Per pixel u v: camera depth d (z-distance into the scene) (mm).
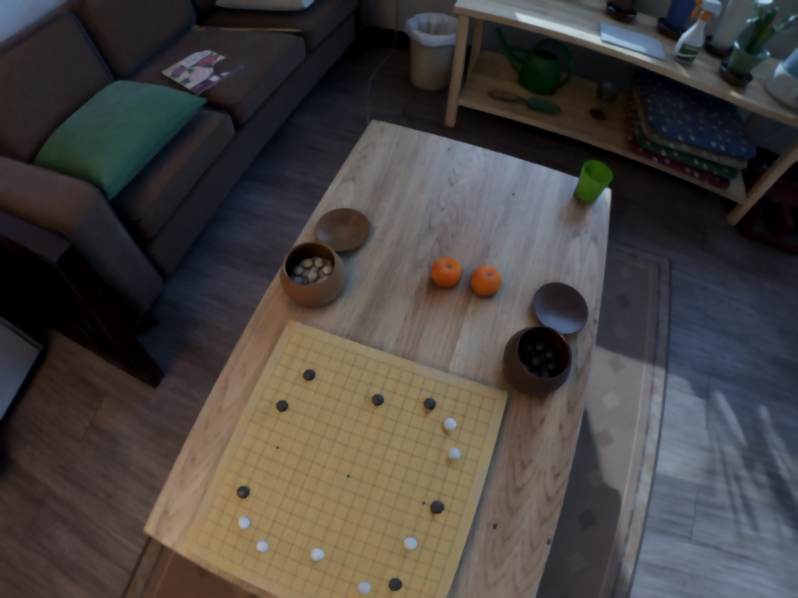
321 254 883
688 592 925
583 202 1002
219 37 1427
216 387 773
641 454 1129
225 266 1446
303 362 769
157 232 1153
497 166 1054
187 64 1340
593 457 1132
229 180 1401
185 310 1362
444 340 824
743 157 1318
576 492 1085
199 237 1508
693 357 1282
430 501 653
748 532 992
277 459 684
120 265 1008
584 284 887
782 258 1497
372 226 956
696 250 1503
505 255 921
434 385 749
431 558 609
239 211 1566
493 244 935
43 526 991
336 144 1742
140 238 1084
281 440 699
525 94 1687
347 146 1735
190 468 697
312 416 721
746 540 982
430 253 922
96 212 875
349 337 826
